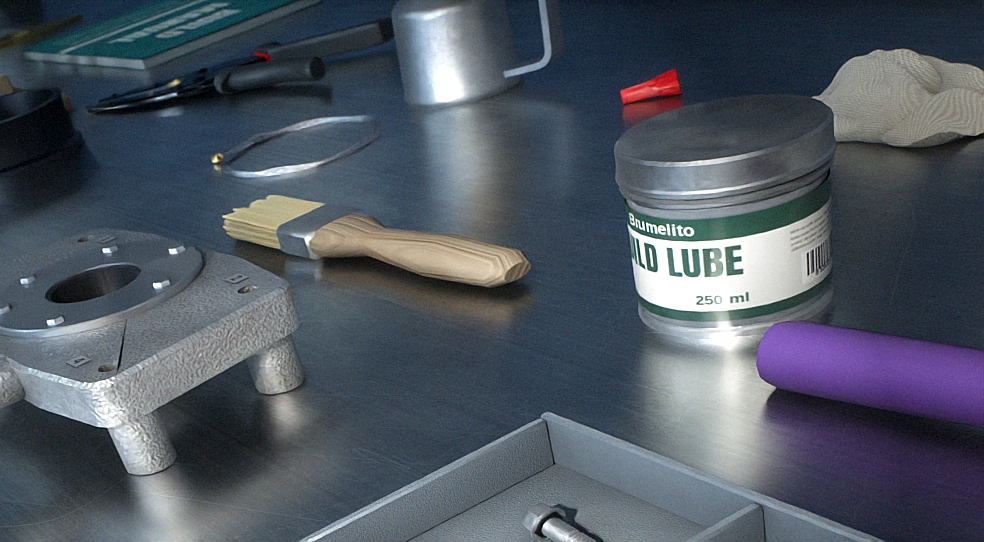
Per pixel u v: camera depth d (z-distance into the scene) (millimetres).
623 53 846
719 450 422
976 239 500
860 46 733
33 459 552
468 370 517
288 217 690
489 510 420
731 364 467
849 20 780
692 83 755
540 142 736
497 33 822
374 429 496
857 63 616
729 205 448
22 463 552
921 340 396
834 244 528
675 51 819
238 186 816
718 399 449
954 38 703
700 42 822
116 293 549
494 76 833
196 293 535
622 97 751
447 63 826
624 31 891
